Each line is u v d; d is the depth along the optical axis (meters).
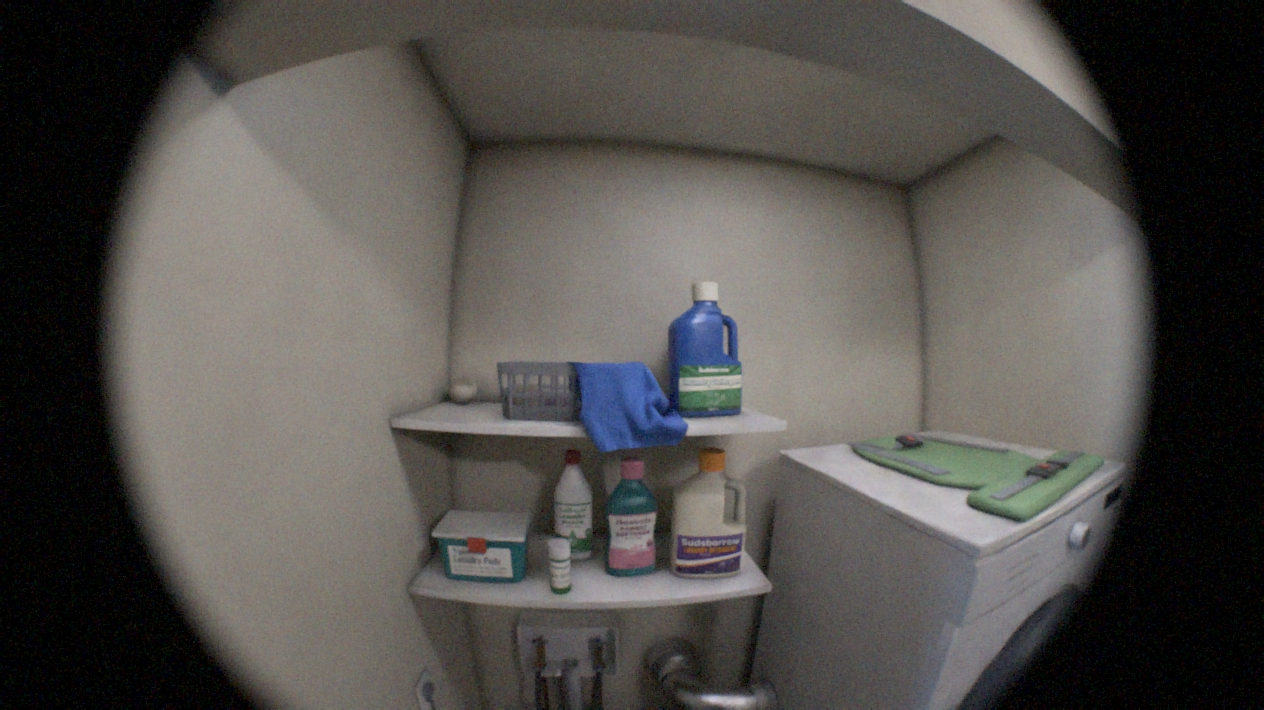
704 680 0.879
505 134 0.908
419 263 0.708
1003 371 0.704
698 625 0.894
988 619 0.278
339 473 0.428
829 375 0.979
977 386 0.790
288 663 0.238
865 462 0.672
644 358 0.937
